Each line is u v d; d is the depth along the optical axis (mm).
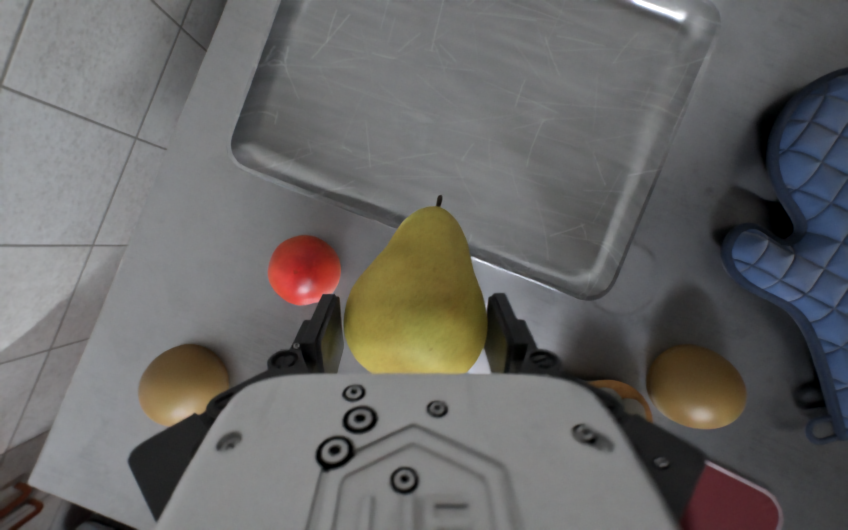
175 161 322
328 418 87
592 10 310
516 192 318
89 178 570
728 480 326
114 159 598
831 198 289
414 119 316
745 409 326
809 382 324
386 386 96
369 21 313
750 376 324
